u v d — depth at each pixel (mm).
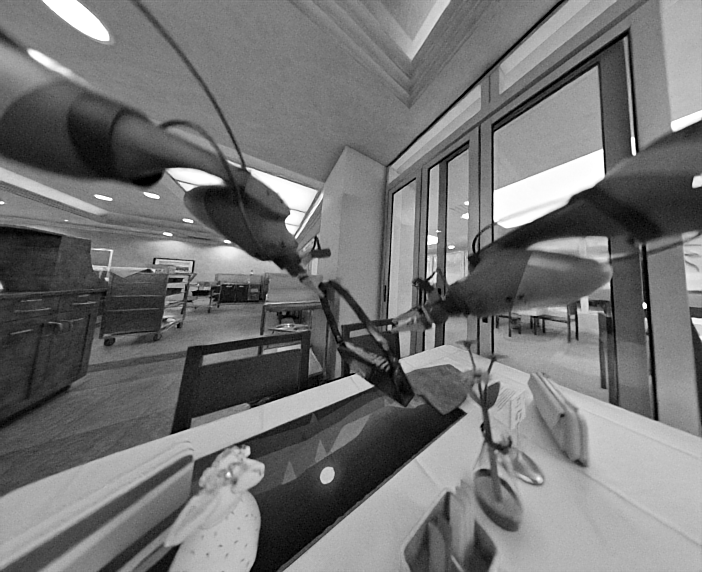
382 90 1033
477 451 326
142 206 3622
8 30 827
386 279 1567
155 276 2125
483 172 900
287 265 322
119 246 4589
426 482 272
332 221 1612
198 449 312
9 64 127
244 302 5672
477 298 255
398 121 1229
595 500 256
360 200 1524
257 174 2070
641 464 312
